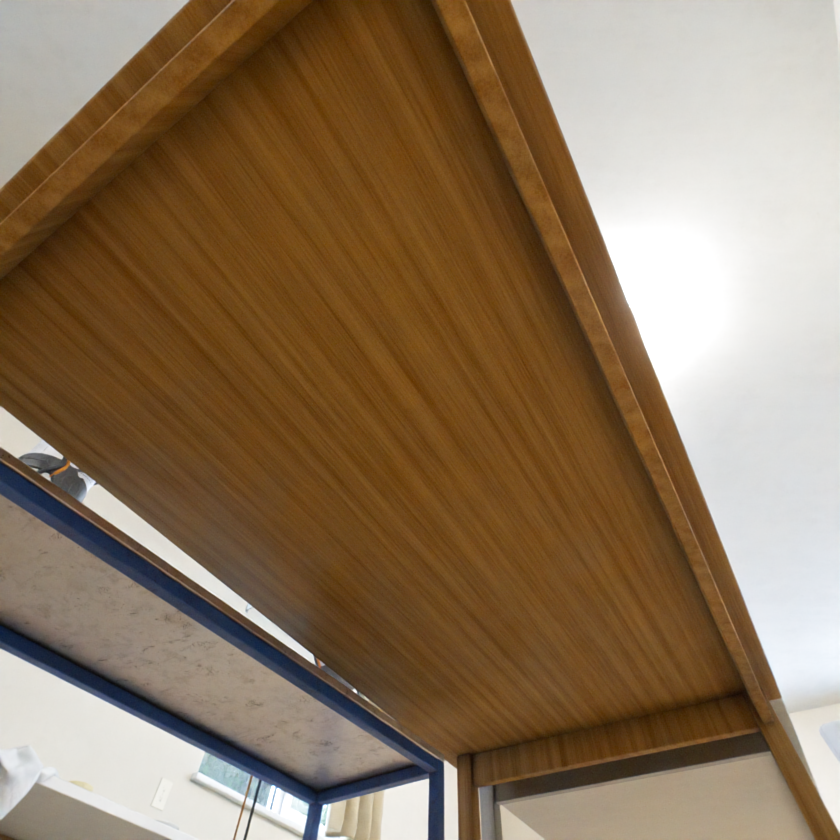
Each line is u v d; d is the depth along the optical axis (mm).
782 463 2753
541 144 489
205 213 537
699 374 2461
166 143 501
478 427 684
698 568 732
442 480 741
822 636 3636
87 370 656
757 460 2748
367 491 760
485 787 1288
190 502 787
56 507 652
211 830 2449
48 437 723
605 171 1968
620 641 957
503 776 1180
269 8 386
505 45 446
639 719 1114
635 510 761
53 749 2039
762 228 2066
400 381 647
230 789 2581
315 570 871
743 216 2042
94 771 2130
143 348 634
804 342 2344
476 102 471
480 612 921
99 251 565
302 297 587
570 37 1735
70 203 497
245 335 618
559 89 1821
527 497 754
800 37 1712
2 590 778
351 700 933
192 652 859
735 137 1886
